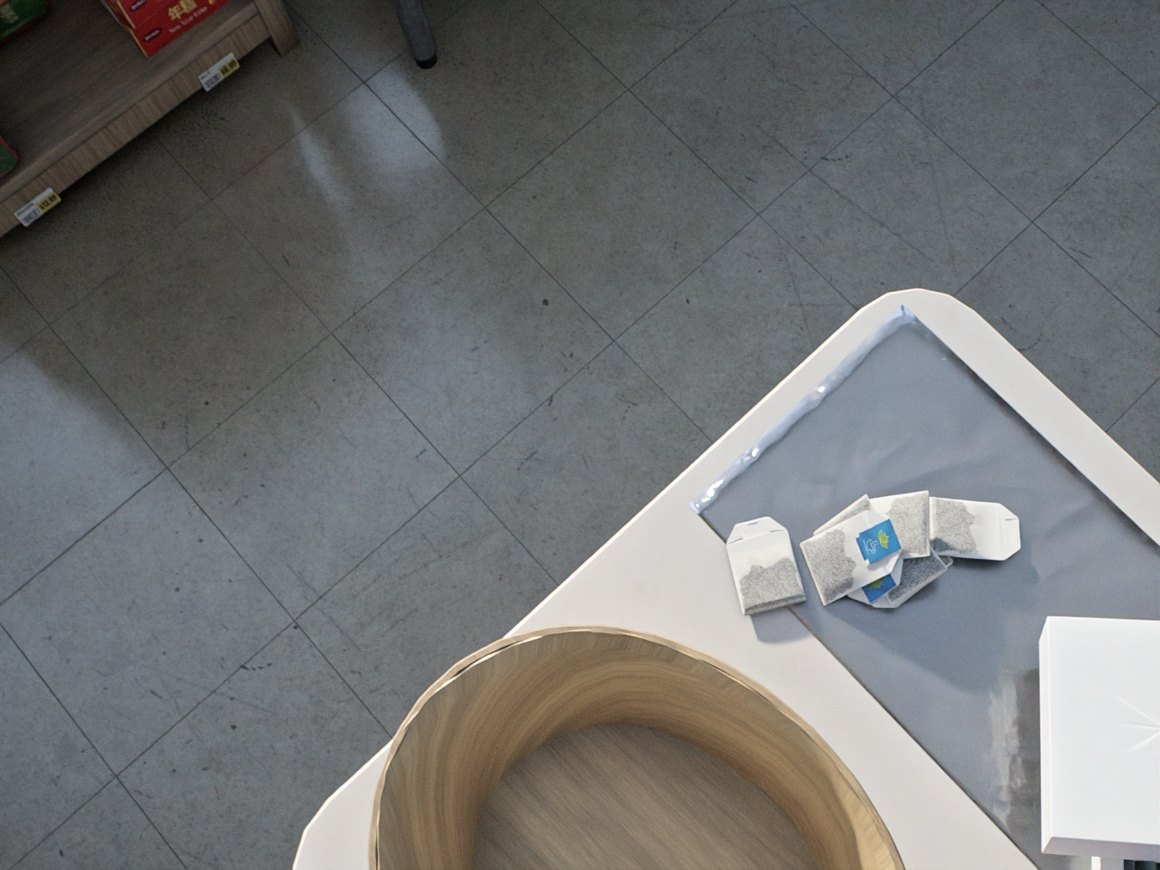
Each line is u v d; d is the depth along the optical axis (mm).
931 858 664
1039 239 1605
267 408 1530
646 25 1698
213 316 1566
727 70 1677
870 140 1647
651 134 1647
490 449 1516
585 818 662
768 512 720
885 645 697
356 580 1467
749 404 1536
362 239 1599
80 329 1560
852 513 701
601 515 1493
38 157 1514
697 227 1607
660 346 1558
